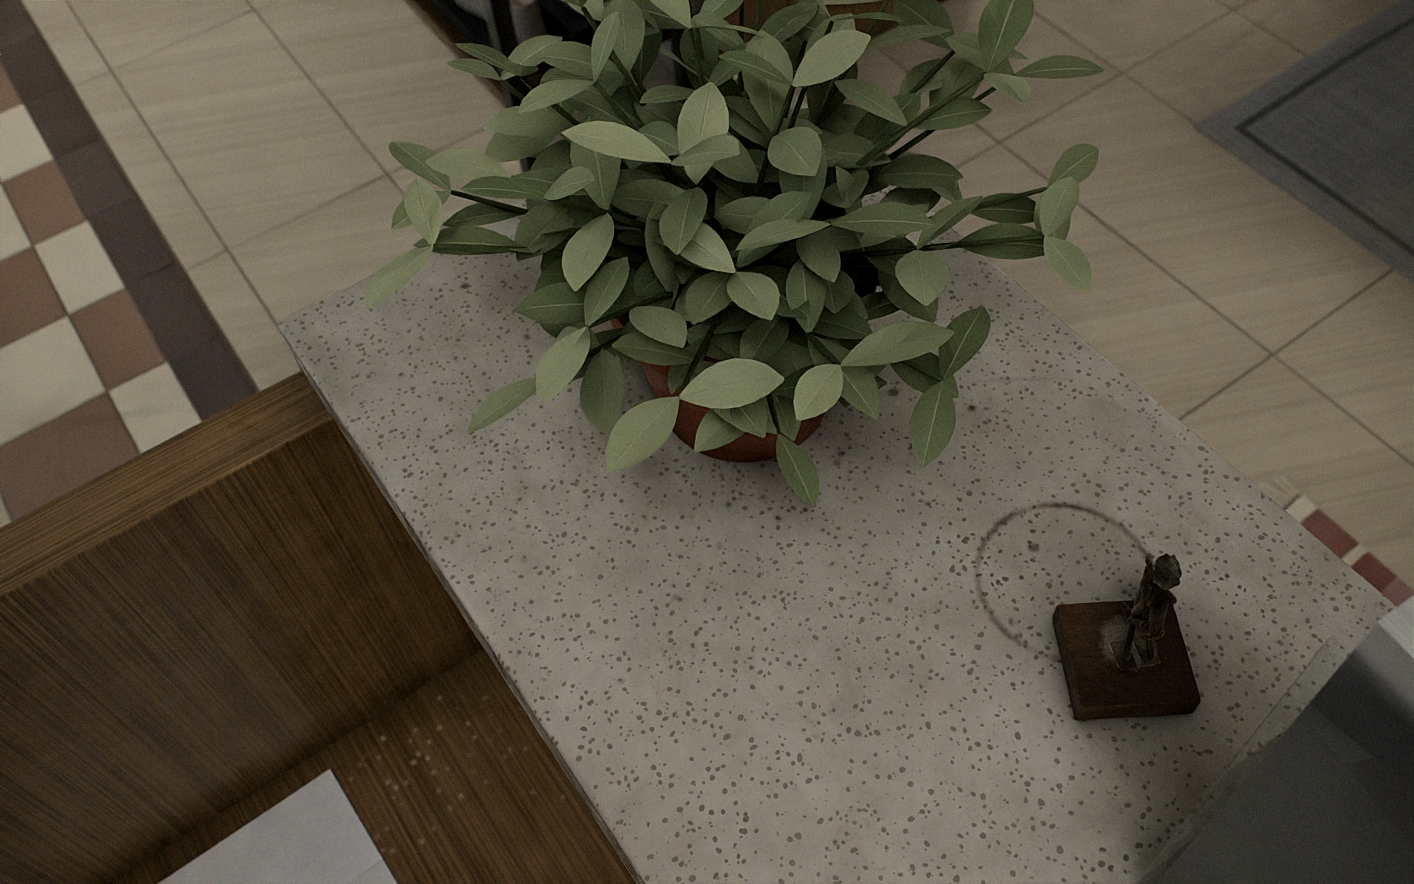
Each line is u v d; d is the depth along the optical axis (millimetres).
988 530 539
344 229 2209
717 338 471
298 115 2395
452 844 807
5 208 2277
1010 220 491
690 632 516
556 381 403
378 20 2559
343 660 791
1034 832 463
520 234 458
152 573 635
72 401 2005
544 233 460
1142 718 487
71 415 1988
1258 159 2214
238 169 2312
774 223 420
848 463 562
